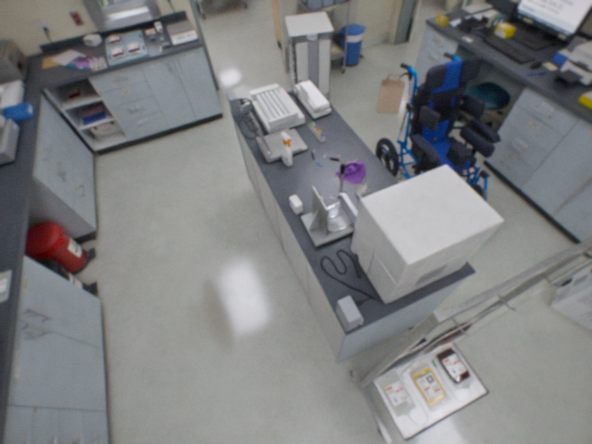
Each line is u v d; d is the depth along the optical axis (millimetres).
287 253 2306
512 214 2634
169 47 2886
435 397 1525
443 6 4995
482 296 727
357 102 3677
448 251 1093
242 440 1844
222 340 2186
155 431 1899
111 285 2494
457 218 1102
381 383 1582
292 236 1764
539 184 2466
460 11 2923
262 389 1993
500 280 2308
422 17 4822
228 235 2700
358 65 4145
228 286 2422
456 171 2350
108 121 3142
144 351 2179
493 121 3328
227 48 4655
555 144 2242
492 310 1280
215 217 2823
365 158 1886
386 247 1117
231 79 4149
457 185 1188
